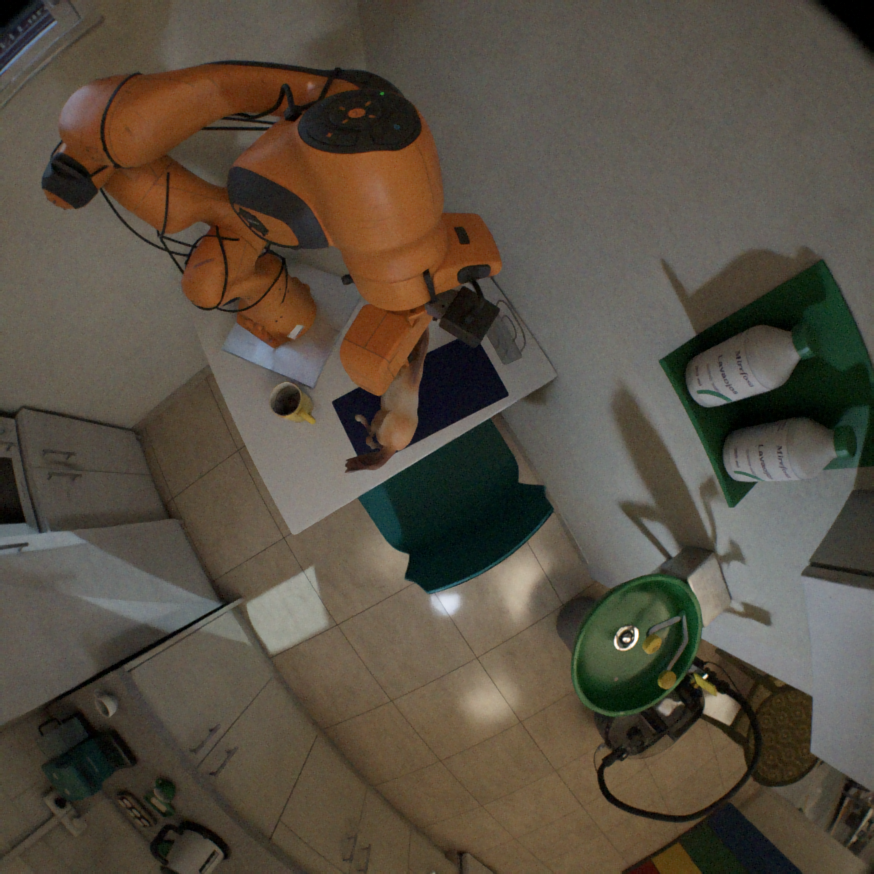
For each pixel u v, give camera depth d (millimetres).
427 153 173
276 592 1578
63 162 201
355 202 186
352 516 1597
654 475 711
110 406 1293
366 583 1580
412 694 1547
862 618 152
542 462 1412
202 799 645
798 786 1399
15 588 547
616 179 367
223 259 511
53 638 600
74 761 462
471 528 1074
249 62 190
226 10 278
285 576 1582
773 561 432
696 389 379
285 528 1595
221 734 911
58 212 467
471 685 1549
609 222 436
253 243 541
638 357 569
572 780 1503
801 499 338
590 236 494
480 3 253
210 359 897
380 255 242
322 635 1566
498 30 287
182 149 586
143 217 403
